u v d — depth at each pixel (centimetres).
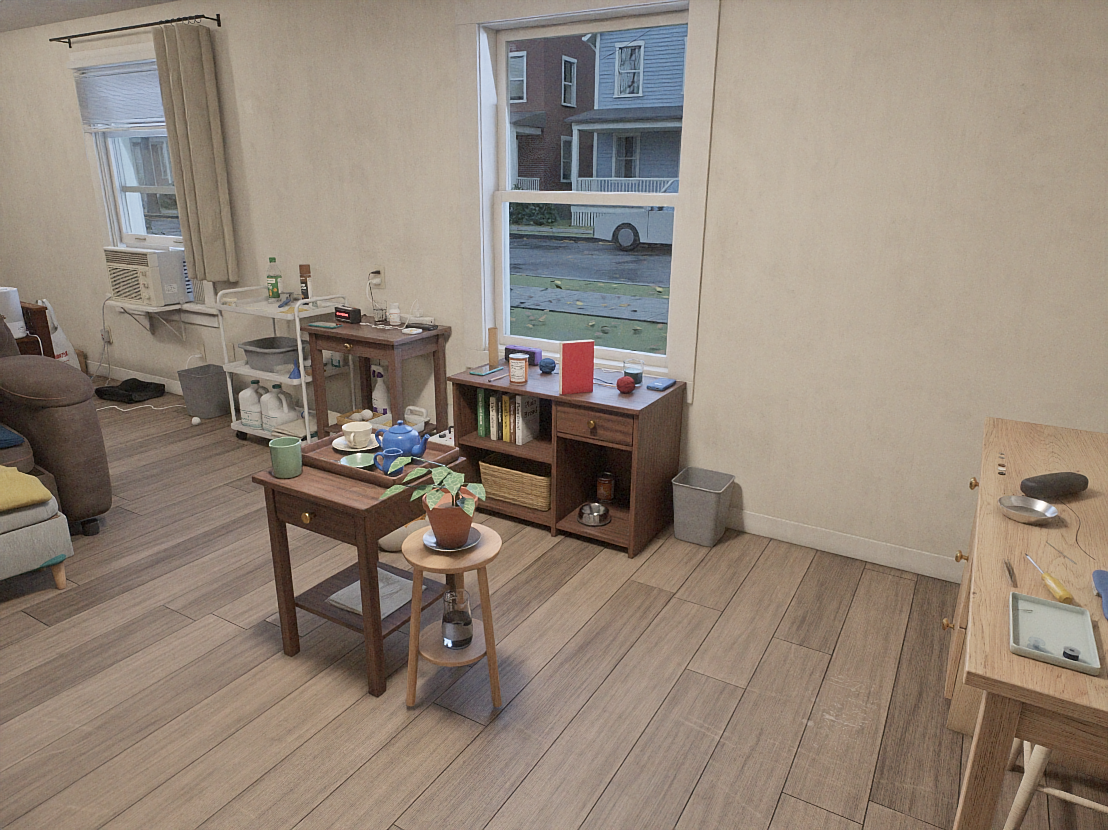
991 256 231.5
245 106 381.0
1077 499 148.5
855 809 165.5
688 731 188.5
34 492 233.7
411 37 319.2
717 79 259.5
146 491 329.3
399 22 320.3
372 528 186.2
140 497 323.0
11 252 542.8
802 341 268.0
